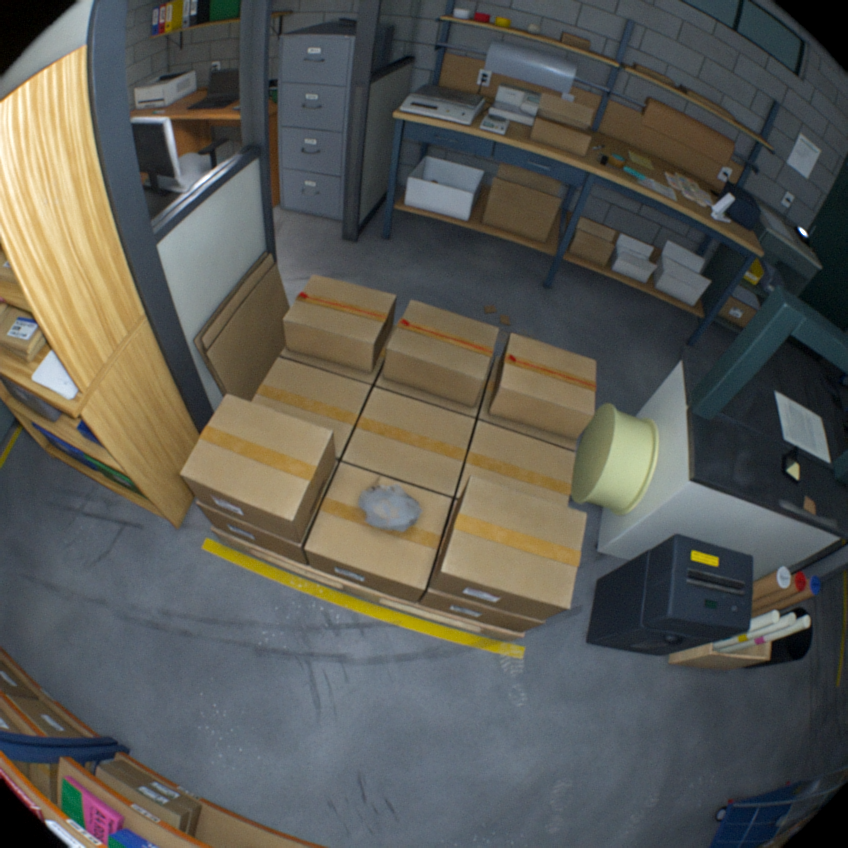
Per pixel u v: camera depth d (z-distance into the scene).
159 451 1.415
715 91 1.795
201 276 1.352
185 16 1.808
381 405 1.677
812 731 1.374
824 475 1.294
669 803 1.261
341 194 2.685
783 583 1.219
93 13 0.326
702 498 1.287
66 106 0.492
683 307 2.556
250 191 1.419
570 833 1.206
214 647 1.476
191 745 1.243
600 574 1.841
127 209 0.850
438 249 2.811
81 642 1.339
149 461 1.365
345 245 2.721
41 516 1.566
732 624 1.144
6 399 1.306
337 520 1.432
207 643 1.478
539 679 1.580
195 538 1.685
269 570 1.674
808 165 1.823
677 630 1.252
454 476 1.569
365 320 1.655
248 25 0.910
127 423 1.188
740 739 1.420
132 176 0.809
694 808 1.227
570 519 1.308
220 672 1.429
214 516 1.438
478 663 1.595
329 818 1.184
